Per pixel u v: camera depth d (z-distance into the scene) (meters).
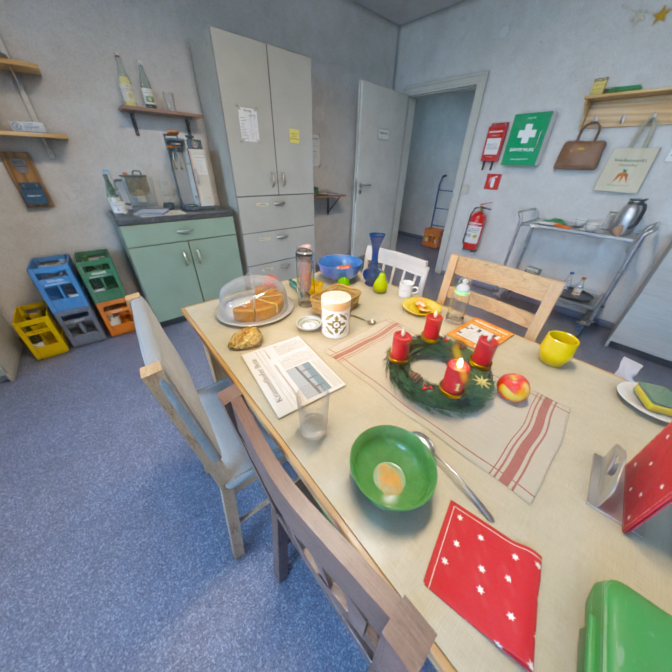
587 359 2.067
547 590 0.384
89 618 0.837
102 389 1.658
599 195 2.261
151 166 2.100
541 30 2.206
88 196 1.939
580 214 2.388
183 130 2.139
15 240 1.798
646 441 0.603
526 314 0.960
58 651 0.780
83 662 0.764
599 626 0.321
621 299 2.366
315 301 1.015
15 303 1.917
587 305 2.214
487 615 0.358
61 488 1.160
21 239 1.813
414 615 0.236
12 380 1.688
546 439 0.597
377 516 0.459
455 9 2.585
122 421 1.462
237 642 0.804
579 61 2.107
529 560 0.404
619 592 0.338
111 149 1.919
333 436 0.590
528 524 0.455
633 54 1.910
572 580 0.394
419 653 0.219
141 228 1.861
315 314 1.062
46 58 1.591
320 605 0.876
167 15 1.836
